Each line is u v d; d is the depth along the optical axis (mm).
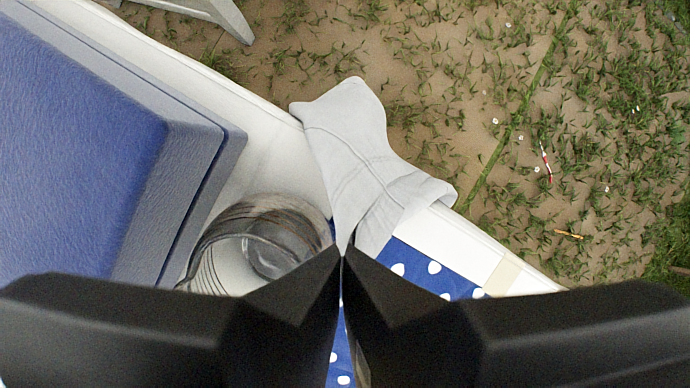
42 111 105
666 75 913
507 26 874
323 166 143
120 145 107
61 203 110
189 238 208
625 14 887
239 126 224
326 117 213
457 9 903
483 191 972
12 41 101
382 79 934
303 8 907
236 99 222
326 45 922
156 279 181
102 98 105
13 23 102
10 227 112
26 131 106
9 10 115
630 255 1002
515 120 946
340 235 96
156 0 675
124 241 117
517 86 931
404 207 172
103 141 107
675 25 883
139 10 901
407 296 54
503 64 923
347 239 91
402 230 233
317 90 939
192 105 187
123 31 215
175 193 146
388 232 141
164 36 916
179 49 922
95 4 281
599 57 913
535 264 1003
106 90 105
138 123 106
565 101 934
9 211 111
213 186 201
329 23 913
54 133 106
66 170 108
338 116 222
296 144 226
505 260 235
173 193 144
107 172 108
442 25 911
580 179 966
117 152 107
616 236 992
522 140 952
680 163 955
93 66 117
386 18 910
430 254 235
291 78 934
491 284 238
